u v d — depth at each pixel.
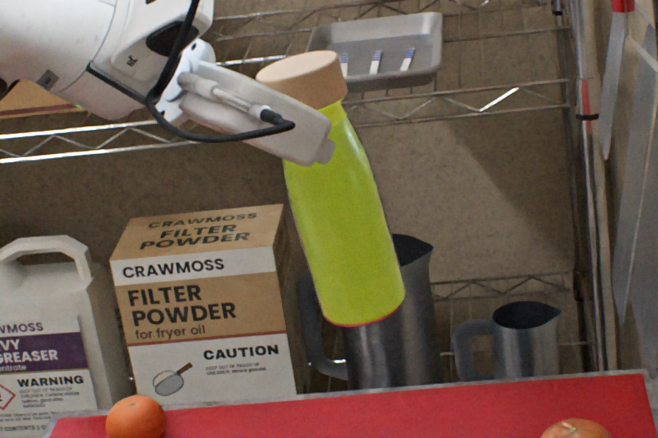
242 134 0.853
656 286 0.829
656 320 0.820
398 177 2.168
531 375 1.773
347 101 1.606
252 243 1.729
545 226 2.179
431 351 1.817
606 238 1.639
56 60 0.888
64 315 1.768
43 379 1.807
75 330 1.773
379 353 1.792
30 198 2.231
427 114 2.125
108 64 0.896
